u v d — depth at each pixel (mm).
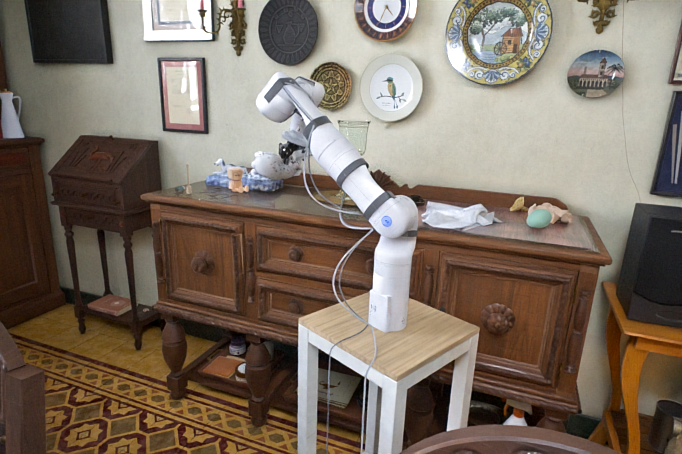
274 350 2145
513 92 1607
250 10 1898
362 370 1018
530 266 1254
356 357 1023
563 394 1308
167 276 1746
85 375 2097
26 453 613
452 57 1613
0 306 2438
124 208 2082
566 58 1522
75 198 2182
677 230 1234
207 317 1732
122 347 2339
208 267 1685
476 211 1413
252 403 1778
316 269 1510
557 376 1301
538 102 1586
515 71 1554
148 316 2359
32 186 2514
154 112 2214
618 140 1525
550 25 1478
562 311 1232
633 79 1468
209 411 1886
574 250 1203
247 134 2051
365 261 1446
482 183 1723
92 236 2594
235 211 1546
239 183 1769
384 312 1101
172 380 1917
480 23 1582
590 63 1488
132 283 2212
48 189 2634
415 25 1673
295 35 1842
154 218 1725
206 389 2028
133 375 2110
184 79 2092
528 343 1316
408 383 977
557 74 1543
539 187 1652
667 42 1412
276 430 1792
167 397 1965
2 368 608
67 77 2367
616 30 1453
